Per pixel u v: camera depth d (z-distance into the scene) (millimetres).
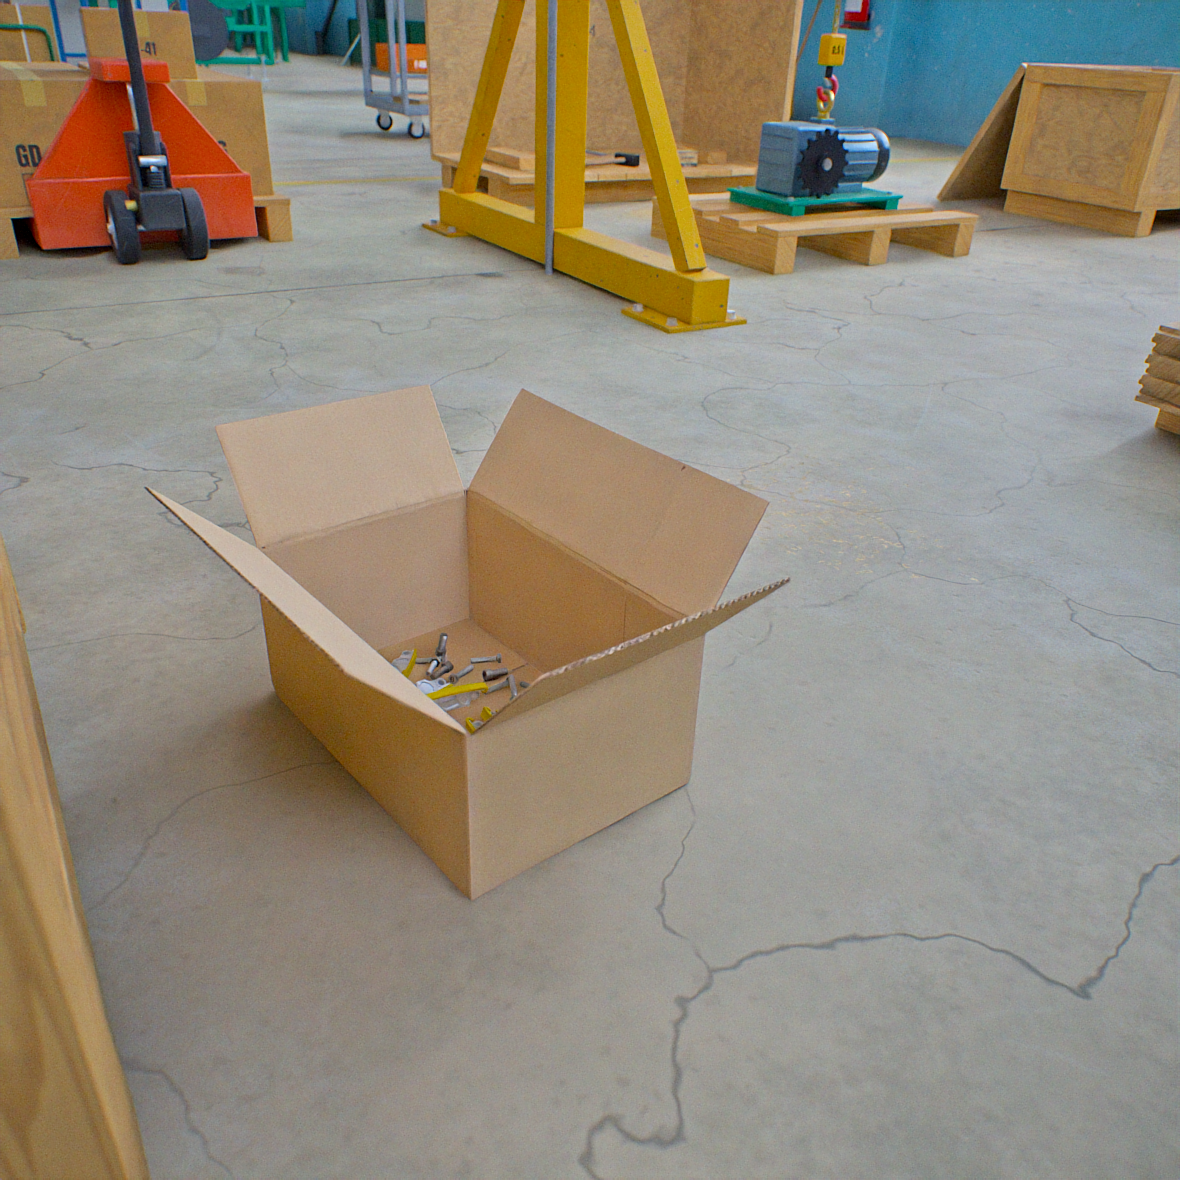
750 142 4187
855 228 2914
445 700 990
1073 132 3686
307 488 978
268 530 950
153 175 2519
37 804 599
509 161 3765
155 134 2546
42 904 336
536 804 790
